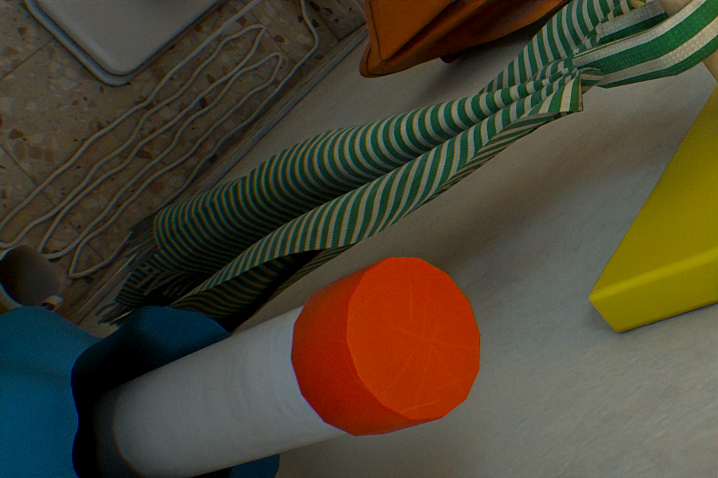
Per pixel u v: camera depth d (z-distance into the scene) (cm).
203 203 60.5
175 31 146.0
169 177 143.2
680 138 51.8
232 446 25.5
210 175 140.0
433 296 23.5
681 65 41.0
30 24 134.8
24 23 134.2
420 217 68.0
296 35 164.5
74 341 32.1
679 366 35.7
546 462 35.9
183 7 147.8
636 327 39.4
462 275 55.1
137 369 38.3
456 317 23.7
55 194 131.2
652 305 38.4
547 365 41.5
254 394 24.0
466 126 48.1
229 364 24.8
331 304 22.4
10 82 130.9
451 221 63.4
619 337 39.8
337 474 45.0
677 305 38.0
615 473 33.0
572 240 49.9
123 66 139.1
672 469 31.4
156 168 142.2
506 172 64.5
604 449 34.4
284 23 163.6
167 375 27.0
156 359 31.3
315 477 46.2
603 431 35.3
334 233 48.1
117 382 39.5
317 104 138.6
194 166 146.3
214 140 149.6
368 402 21.9
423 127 49.1
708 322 36.8
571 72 44.3
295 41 164.1
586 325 42.2
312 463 47.6
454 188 68.5
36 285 113.6
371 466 43.7
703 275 36.8
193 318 30.2
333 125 117.3
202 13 150.3
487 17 95.4
